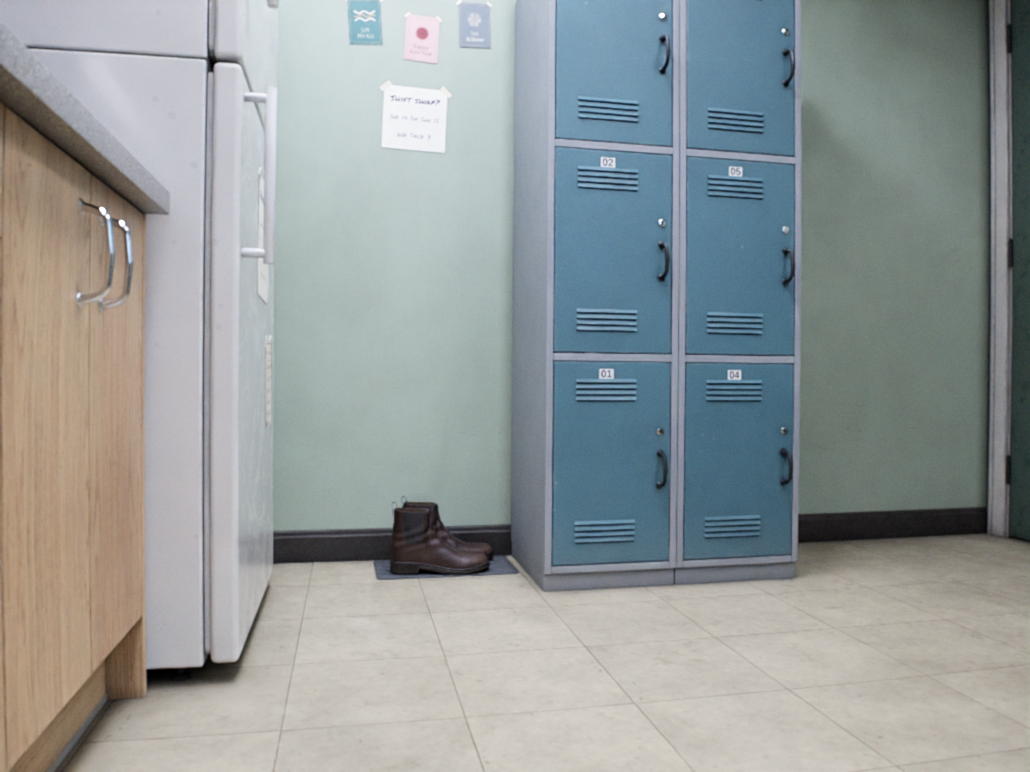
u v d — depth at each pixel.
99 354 1.144
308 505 2.444
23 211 0.866
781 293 2.254
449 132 2.520
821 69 2.789
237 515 1.469
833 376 2.810
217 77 1.446
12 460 0.843
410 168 2.496
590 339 2.139
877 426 2.850
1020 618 1.883
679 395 2.193
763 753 1.207
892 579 2.265
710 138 2.204
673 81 2.181
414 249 2.502
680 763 1.176
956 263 2.912
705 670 1.557
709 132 2.204
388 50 2.478
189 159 1.437
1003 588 2.158
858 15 2.818
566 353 2.126
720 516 2.223
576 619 1.888
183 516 1.442
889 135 2.848
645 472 2.175
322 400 2.449
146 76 1.420
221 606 1.457
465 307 2.537
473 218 2.539
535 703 1.396
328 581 2.215
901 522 2.864
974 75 2.923
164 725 1.282
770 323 2.248
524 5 2.404
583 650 1.672
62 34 1.389
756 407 2.242
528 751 1.214
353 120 2.458
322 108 2.439
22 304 0.867
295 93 2.421
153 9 1.420
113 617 1.211
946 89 2.897
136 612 1.345
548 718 1.334
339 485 2.462
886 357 2.854
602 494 2.151
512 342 2.570
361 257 2.468
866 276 2.834
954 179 2.907
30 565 0.891
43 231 0.925
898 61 2.854
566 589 2.144
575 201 2.126
